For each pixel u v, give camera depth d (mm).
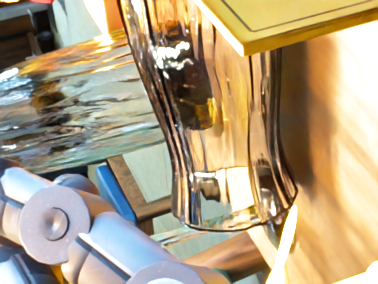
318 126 429
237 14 209
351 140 398
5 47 6813
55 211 208
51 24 6762
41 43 6902
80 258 204
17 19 6716
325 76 405
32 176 219
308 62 419
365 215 406
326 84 406
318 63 408
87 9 5171
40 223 209
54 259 207
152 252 204
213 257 933
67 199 209
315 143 438
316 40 403
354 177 406
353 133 394
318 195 454
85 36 5490
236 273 935
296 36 202
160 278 196
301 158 462
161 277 196
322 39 397
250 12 209
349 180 412
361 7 207
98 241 205
